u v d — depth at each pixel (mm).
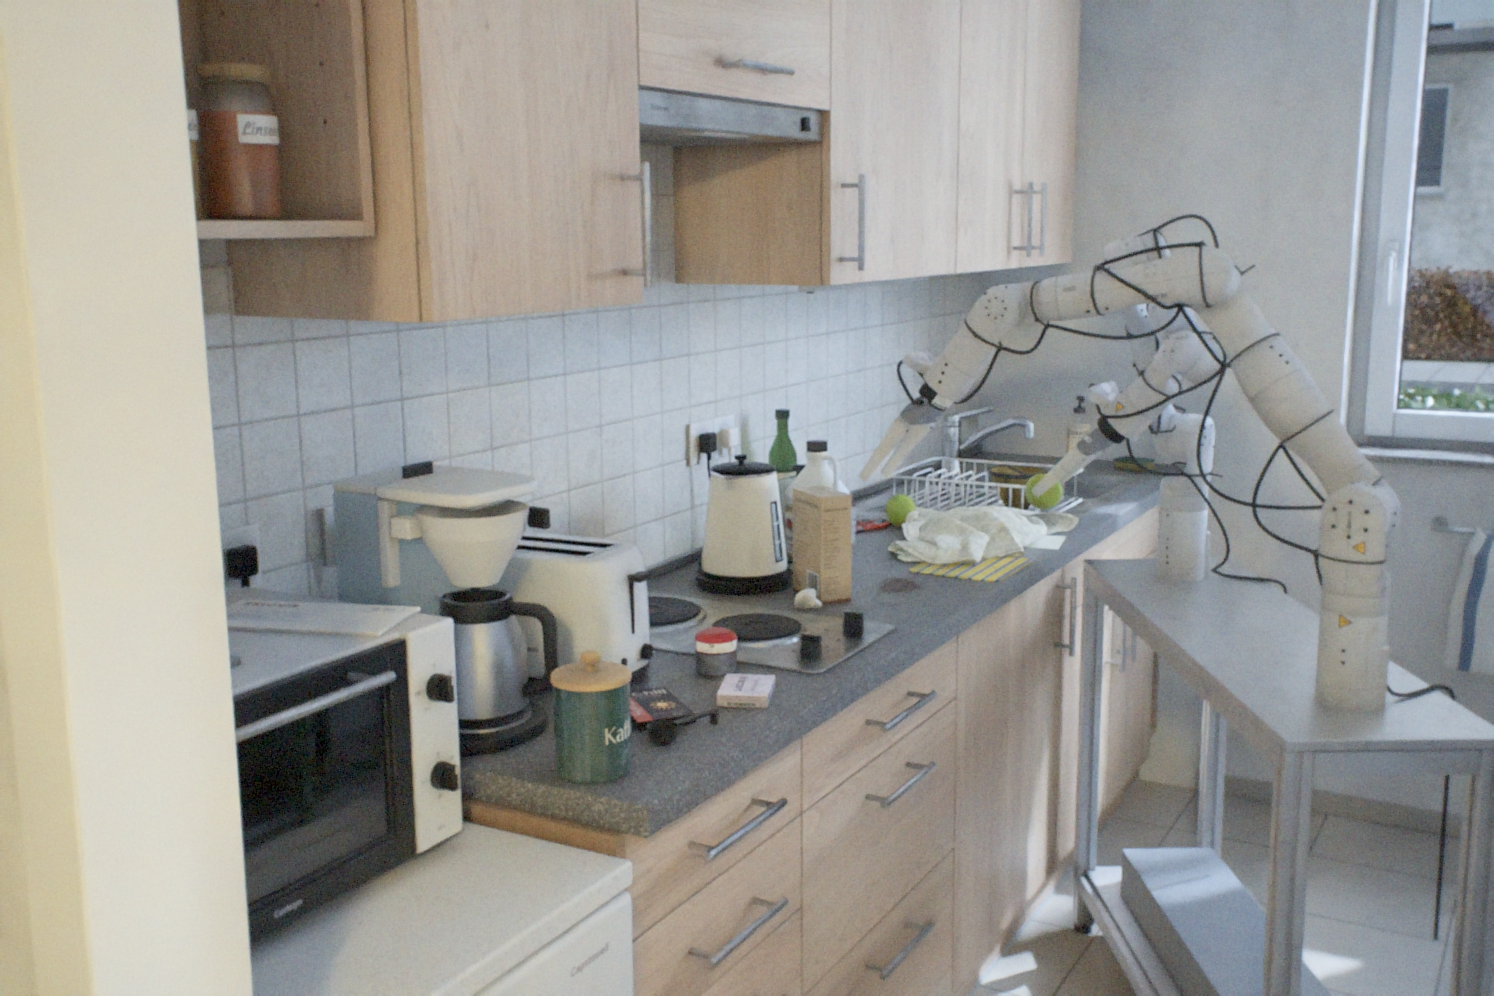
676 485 2866
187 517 1045
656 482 2803
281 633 1620
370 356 2119
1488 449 3754
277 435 1981
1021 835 3053
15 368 945
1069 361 4112
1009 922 3029
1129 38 3895
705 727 1967
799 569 2647
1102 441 2595
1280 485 3894
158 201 1003
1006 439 4238
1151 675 3909
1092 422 4109
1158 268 2277
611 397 2650
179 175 1016
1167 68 3861
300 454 2019
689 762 1840
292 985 1416
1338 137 3692
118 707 1009
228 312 1894
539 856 1693
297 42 1738
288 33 1743
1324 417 2203
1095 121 3971
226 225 1564
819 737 2175
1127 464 3919
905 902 2524
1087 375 4094
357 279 1793
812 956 2216
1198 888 2963
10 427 957
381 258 1769
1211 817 3272
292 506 2015
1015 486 3242
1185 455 2951
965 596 2637
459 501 1807
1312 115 3713
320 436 2048
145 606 1021
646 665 2193
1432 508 3727
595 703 1754
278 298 1861
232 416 1913
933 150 2999
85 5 946
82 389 965
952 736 2657
